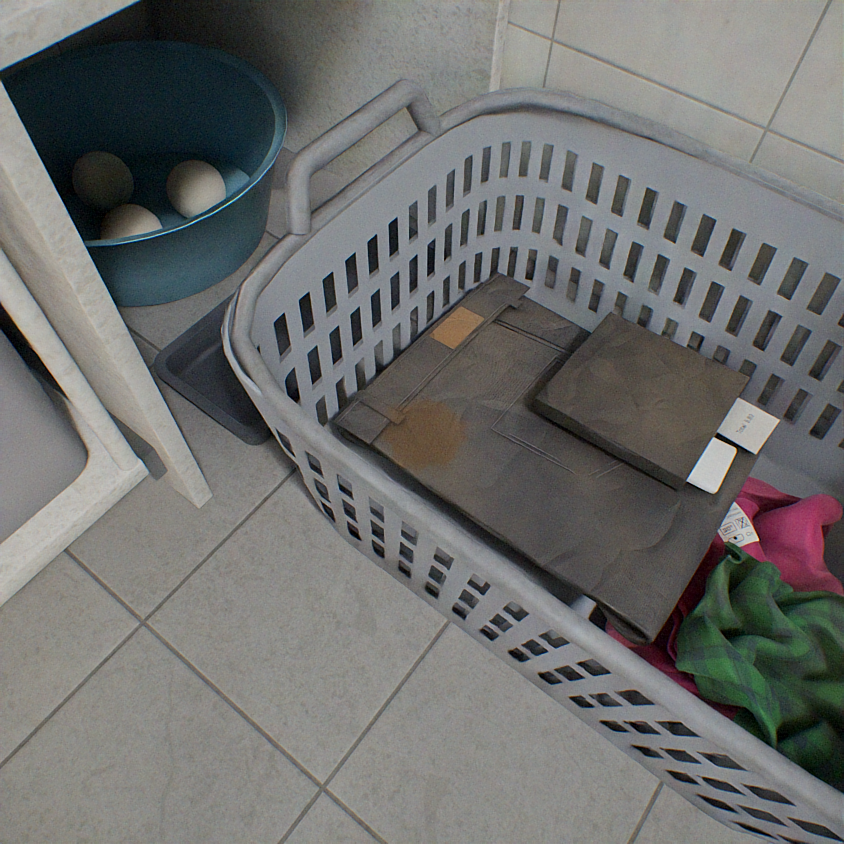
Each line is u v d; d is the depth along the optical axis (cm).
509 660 53.2
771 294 56.4
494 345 61.6
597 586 47.1
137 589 58.3
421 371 59.2
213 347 71.9
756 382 62.4
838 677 48.7
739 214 54.1
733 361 62.5
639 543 49.0
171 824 49.1
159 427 51.2
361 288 55.4
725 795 41.0
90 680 54.3
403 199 54.3
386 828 49.3
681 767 42.9
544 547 49.4
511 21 61.4
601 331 59.8
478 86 64.8
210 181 77.7
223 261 74.0
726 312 60.0
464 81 65.4
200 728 52.6
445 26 62.5
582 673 40.7
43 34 30.6
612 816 50.0
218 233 69.3
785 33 48.6
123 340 43.5
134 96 83.5
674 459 51.3
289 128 87.2
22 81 76.2
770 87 51.7
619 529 50.0
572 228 64.5
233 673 54.8
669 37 53.8
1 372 41.9
